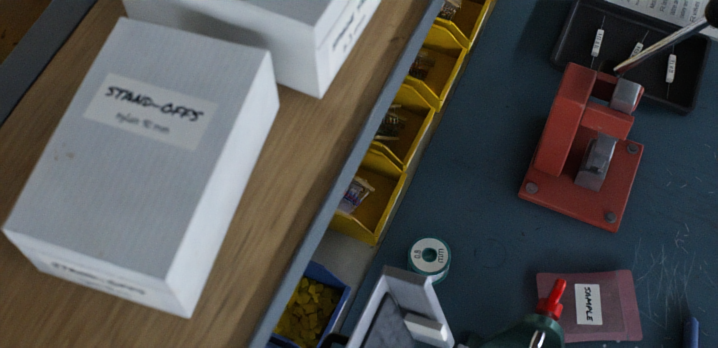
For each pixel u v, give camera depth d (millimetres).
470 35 1233
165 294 534
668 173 1145
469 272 1075
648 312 1043
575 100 980
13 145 643
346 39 660
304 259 607
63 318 570
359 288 1069
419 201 1128
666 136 1176
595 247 1090
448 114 1199
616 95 961
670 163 1153
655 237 1096
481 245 1094
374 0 690
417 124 1191
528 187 1121
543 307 880
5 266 591
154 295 542
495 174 1148
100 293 580
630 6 1302
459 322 1041
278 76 660
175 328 566
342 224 1082
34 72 681
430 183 1142
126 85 578
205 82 580
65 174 543
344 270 1082
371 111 650
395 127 1181
